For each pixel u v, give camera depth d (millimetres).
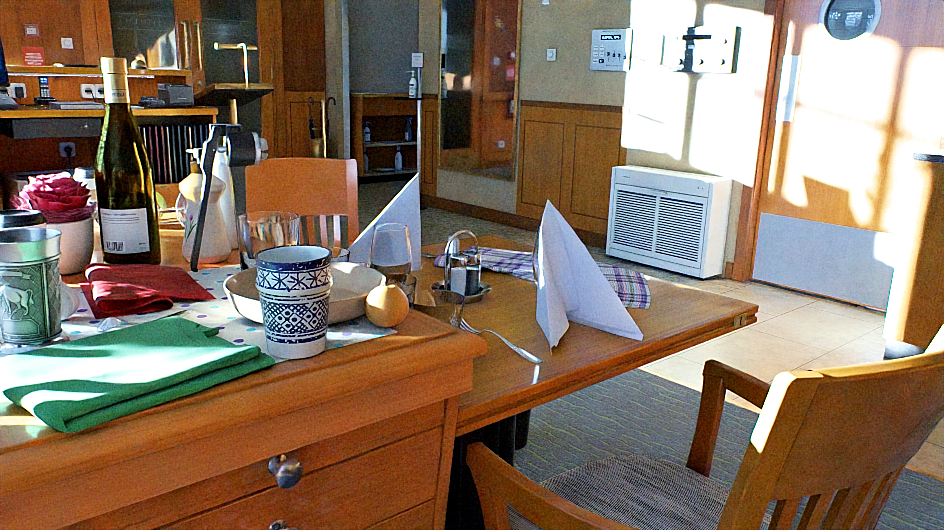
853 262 4001
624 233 4809
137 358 732
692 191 4388
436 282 1439
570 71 5201
